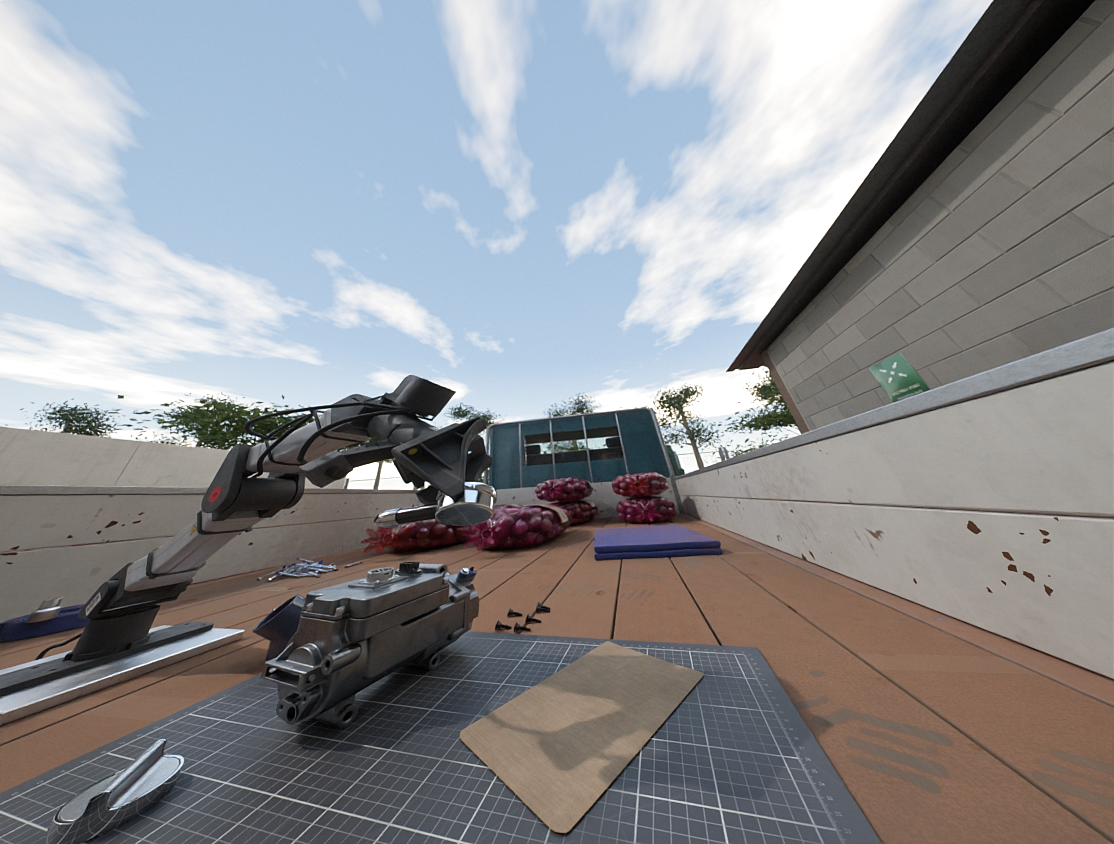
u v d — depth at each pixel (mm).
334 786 213
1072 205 1072
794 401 2946
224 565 983
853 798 186
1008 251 1259
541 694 297
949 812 175
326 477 306
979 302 1387
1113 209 992
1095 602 269
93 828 189
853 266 1993
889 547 480
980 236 1335
